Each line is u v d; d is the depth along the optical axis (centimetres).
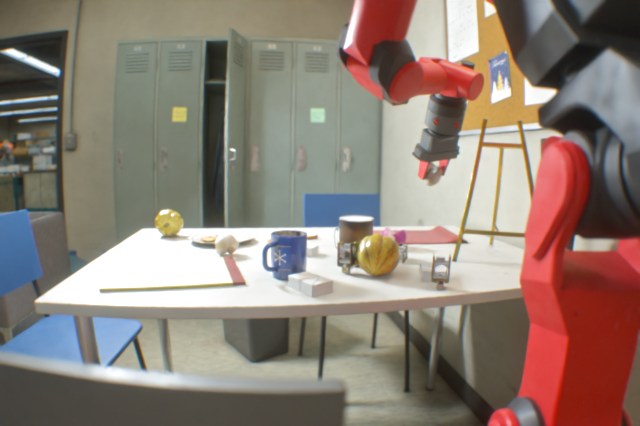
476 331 142.8
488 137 135.4
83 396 24.1
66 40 251.3
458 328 157.3
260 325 182.0
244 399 24.5
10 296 133.5
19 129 1290.3
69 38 252.6
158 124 234.1
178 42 228.5
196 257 98.6
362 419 139.3
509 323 121.7
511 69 116.0
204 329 219.6
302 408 25.0
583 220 32.4
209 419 25.0
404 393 157.2
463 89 74.4
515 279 81.1
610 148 29.1
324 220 183.5
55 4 245.3
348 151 256.9
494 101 127.6
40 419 24.9
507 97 120.0
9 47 247.3
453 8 149.8
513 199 121.6
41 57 576.1
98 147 270.1
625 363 34.6
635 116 23.8
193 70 233.0
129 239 117.8
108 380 23.6
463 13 142.2
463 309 154.0
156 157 237.0
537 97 104.3
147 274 79.1
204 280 77.2
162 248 107.2
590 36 29.4
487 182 137.4
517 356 115.5
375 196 189.4
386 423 136.2
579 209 32.5
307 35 285.2
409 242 120.4
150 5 260.9
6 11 236.8
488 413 127.9
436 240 123.4
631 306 34.7
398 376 171.9
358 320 240.6
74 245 276.4
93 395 24.1
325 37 287.7
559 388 35.9
